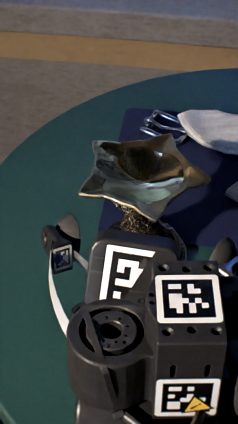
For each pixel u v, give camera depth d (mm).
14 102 1464
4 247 758
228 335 436
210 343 377
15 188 818
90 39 1359
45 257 750
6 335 683
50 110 1465
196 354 381
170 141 711
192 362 385
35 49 1386
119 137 875
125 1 1301
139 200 664
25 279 730
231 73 971
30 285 724
